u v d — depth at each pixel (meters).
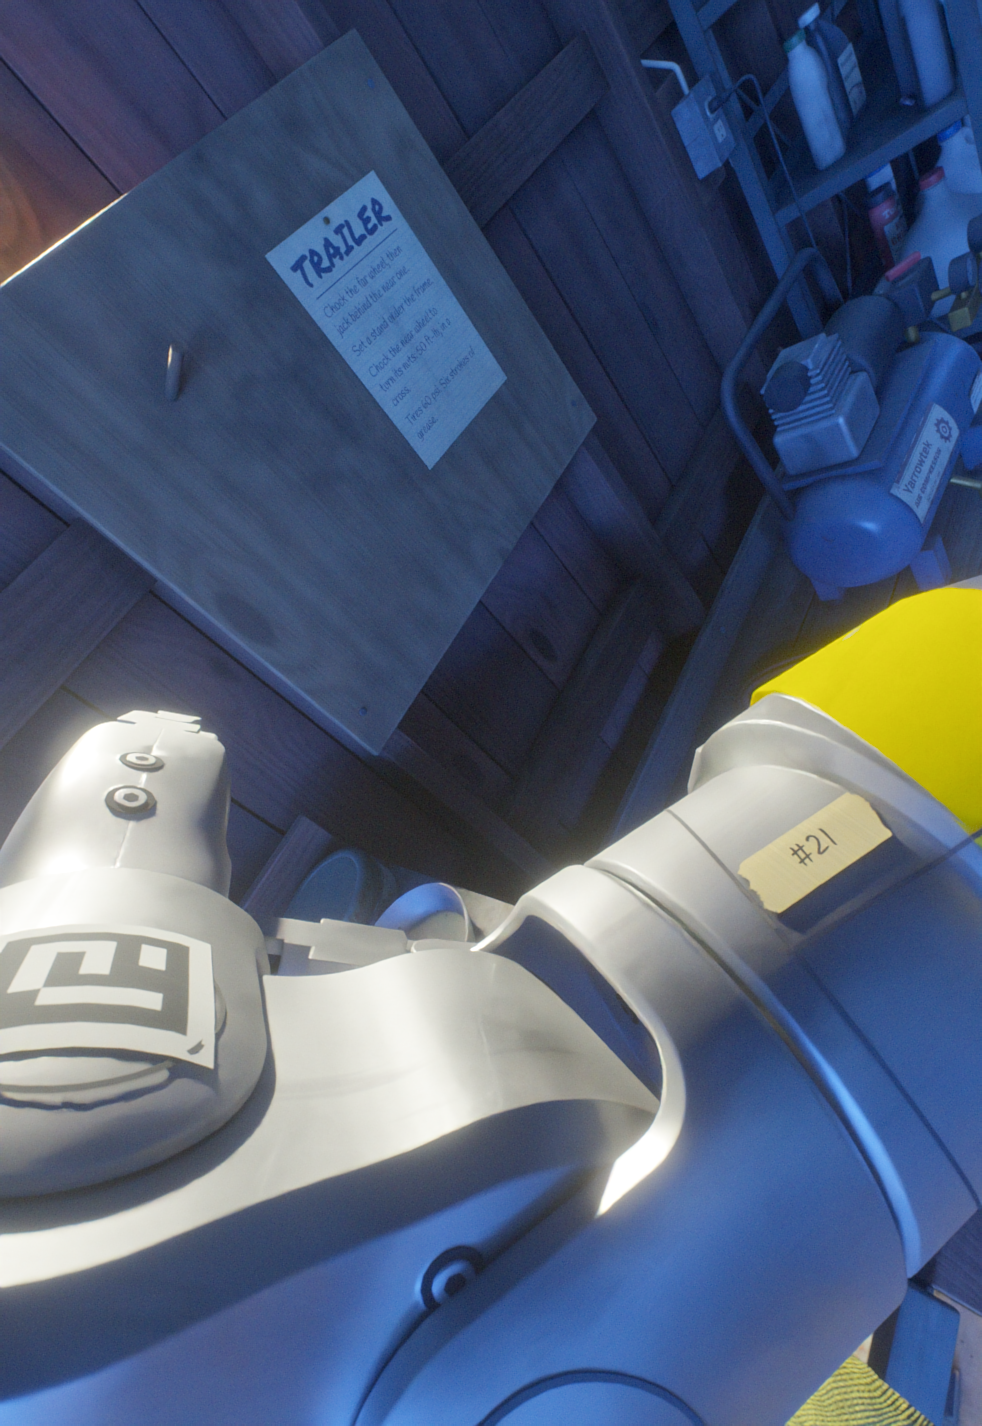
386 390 0.785
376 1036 0.074
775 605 1.281
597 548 1.192
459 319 0.854
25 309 0.560
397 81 0.911
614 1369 0.052
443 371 0.838
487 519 0.891
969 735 0.074
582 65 1.080
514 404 0.919
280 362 0.703
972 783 0.071
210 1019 0.064
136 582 0.668
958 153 1.366
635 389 1.252
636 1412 0.052
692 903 0.073
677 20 1.161
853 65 1.318
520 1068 0.066
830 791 0.081
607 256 1.194
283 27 0.747
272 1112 0.060
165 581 0.637
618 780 1.238
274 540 0.702
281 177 0.701
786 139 1.410
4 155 0.632
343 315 0.748
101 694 0.691
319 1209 0.052
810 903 0.070
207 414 0.656
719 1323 0.054
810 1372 0.058
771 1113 0.059
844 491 0.951
